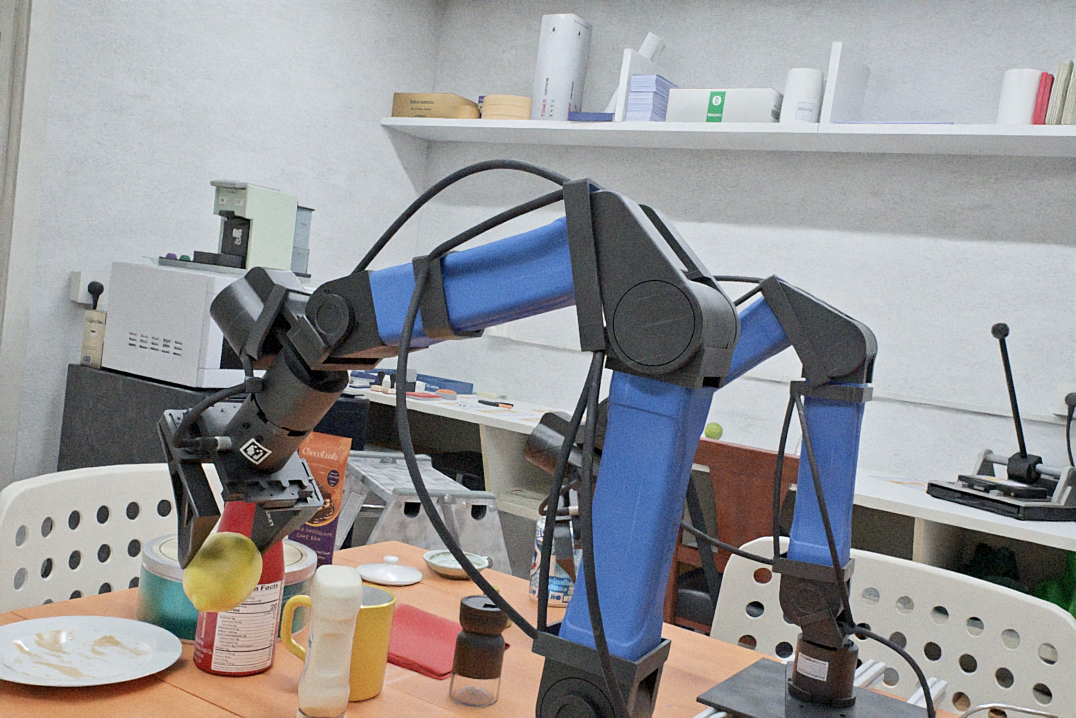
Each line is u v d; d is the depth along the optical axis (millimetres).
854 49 3039
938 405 2894
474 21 3773
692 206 3304
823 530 1090
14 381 2679
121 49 2801
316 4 3339
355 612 903
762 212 3180
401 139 3760
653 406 663
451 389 3546
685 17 3326
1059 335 2747
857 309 3024
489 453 3086
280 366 796
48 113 2661
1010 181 2814
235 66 3113
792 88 2878
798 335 1076
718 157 3259
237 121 3147
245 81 3151
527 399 3633
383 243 820
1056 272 2753
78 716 920
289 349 800
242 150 3178
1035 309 2778
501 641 1055
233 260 2591
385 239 819
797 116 2867
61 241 2739
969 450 2860
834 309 1092
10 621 1126
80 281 2754
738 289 3218
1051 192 2761
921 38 2941
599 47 3493
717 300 683
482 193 3747
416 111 3631
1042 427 2766
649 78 3116
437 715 1017
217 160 3107
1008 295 2813
